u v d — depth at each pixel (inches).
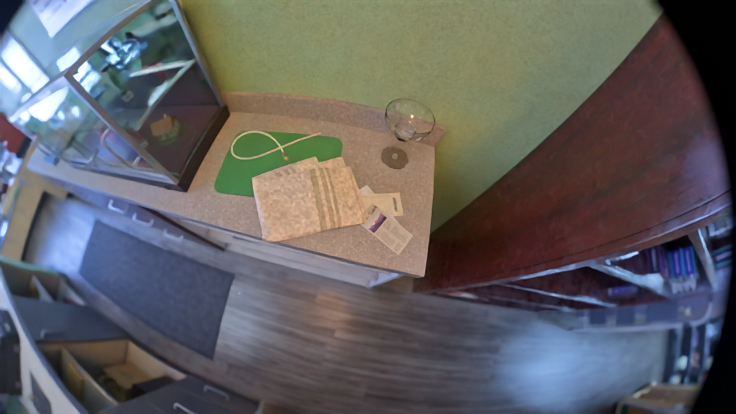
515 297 36.42
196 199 20.90
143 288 50.22
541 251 16.09
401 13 11.26
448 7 9.68
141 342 45.48
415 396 45.04
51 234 53.10
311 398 44.67
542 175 17.05
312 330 49.88
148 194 21.03
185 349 46.37
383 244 19.98
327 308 51.58
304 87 20.55
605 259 9.46
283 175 20.92
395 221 20.62
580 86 9.69
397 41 13.68
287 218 19.04
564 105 12.21
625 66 5.02
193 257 54.05
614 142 8.04
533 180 18.48
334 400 44.68
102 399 18.78
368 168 22.36
